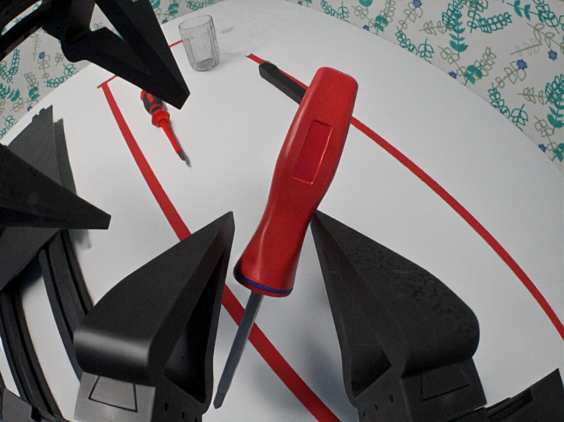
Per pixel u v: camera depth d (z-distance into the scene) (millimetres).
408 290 56
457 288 260
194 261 71
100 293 267
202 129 382
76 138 400
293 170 96
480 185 324
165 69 83
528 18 226
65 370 217
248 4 654
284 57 474
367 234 295
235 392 221
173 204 321
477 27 331
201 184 334
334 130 96
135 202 325
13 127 470
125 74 88
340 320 83
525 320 230
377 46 501
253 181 333
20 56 362
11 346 185
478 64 384
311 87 96
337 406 212
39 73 450
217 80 443
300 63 461
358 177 332
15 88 411
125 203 325
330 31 535
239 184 331
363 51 487
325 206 313
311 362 234
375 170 337
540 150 362
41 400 169
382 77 439
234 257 287
